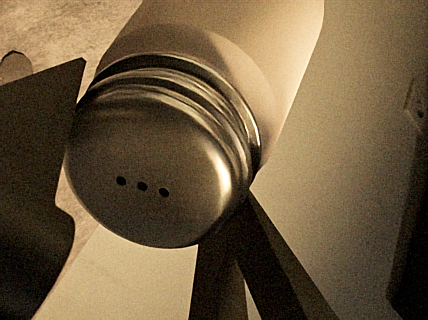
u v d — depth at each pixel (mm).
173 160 98
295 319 104
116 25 392
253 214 126
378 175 946
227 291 124
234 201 102
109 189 105
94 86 102
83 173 105
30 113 80
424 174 1068
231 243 127
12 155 68
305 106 826
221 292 122
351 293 854
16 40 361
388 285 933
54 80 95
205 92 99
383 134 974
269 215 745
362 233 892
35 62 370
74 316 535
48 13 363
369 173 927
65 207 370
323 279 809
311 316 104
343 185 870
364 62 959
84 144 101
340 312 830
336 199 853
